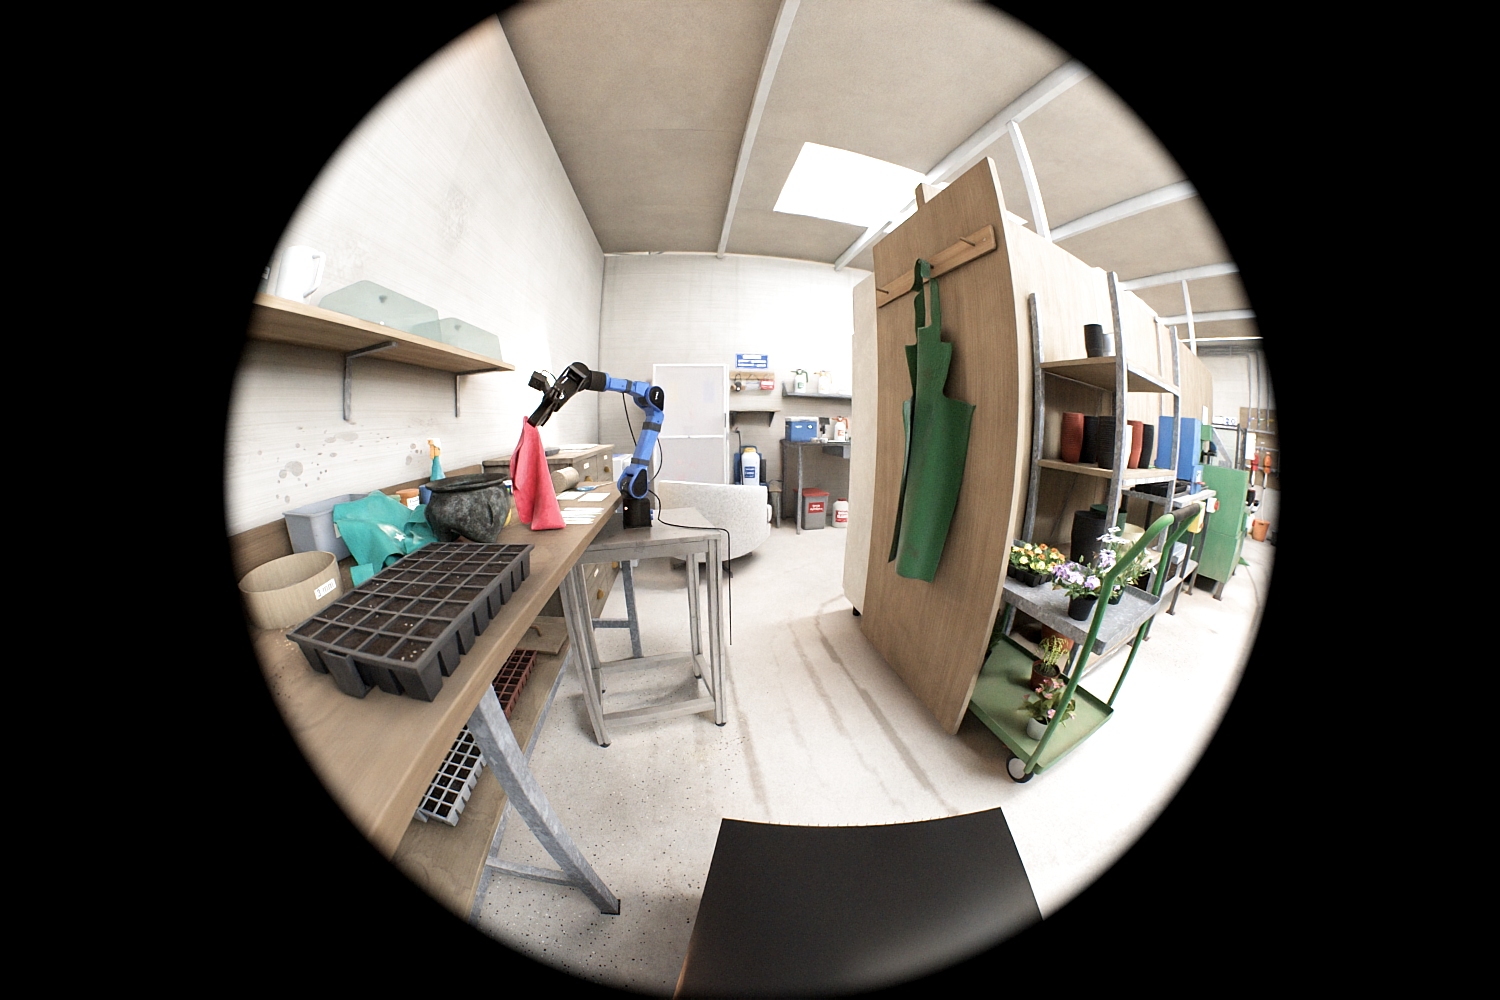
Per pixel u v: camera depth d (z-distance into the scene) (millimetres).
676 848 637
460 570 396
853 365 1855
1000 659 1181
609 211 2583
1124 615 642
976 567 953
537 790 349
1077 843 393
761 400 3916
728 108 1472
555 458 1434
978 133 1328
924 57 889
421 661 201
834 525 3790
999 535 866
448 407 1090
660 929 384
